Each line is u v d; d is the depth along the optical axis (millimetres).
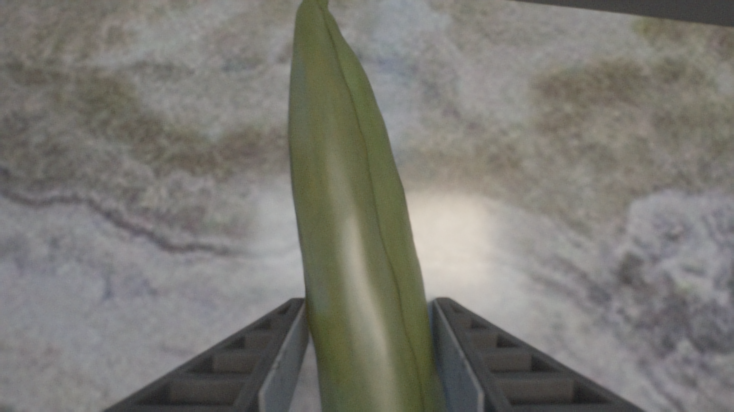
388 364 121
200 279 165
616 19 177
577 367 154
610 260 160
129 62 182
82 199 172
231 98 177
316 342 133
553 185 166
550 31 177
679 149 166
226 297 163
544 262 161
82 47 184
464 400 99
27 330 164
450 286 161
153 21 185
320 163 136
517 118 171
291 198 169
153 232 169
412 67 177
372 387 120
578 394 88
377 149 140
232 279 164
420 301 132
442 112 173
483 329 118
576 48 175
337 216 131
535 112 171
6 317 165
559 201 165
